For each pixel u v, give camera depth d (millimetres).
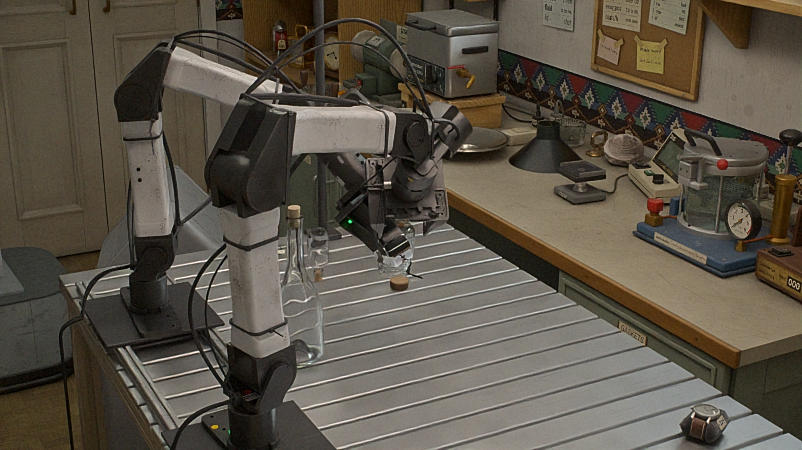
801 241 2081
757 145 2220
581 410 1655
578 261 2165
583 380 1732
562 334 1885
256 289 1391
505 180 2640
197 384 1710
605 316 2111
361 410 1640
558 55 3109
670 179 2512
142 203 1803
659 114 2776
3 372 3418
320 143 1401
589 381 1732
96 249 4554
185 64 1726
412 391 1695
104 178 4478
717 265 2096
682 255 2173
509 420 1616
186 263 2168
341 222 1803
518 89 3311
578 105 3064
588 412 1639
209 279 2095
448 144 1561
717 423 1554
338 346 1836
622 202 2497
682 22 2633
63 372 1850
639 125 2850
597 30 2922
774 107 2439
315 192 3188
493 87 3042
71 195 4445
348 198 1795
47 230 4432
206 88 1747
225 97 1754
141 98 1723
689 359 1917
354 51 3462
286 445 1479
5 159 4267
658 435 1580
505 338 1871
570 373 1754
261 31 4422
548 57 3152
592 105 3009
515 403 1672
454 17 3049
